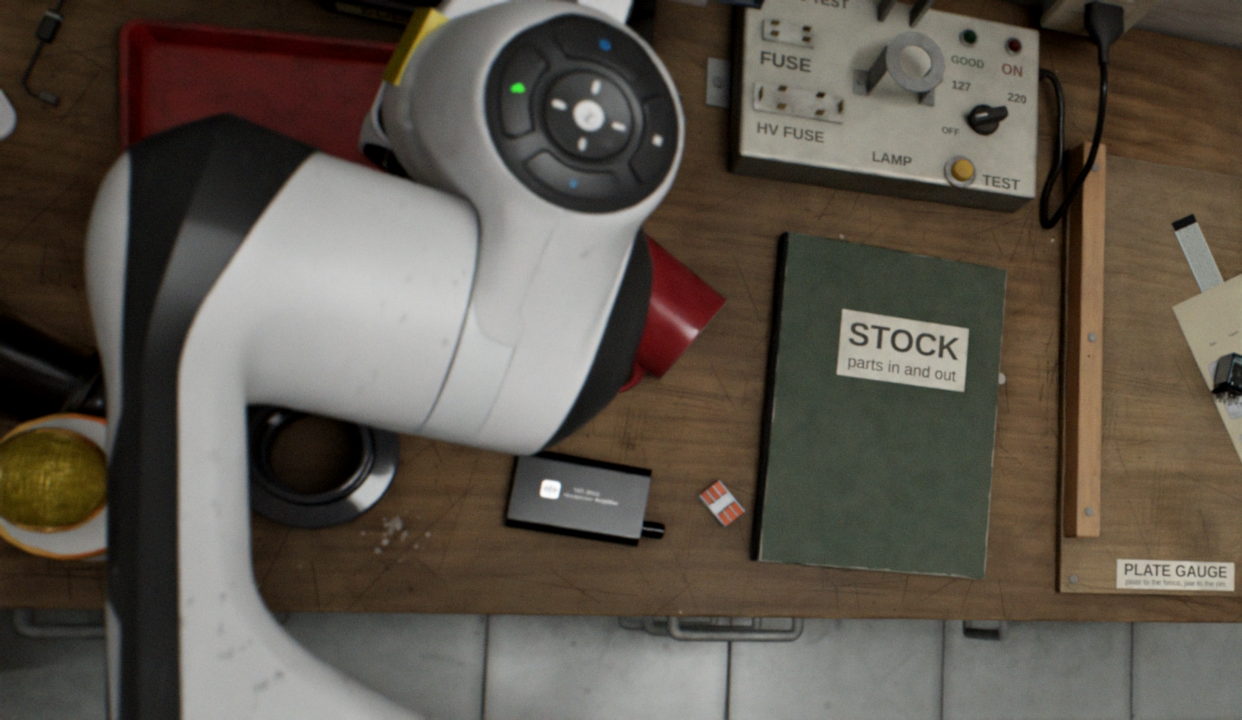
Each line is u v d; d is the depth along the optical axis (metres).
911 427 1.145
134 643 0.412
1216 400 1.265
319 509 0.927
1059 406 1.220
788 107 1.080
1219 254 1.287
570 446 1.052
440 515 1.012
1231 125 1.318
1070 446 1.197
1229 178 1.298
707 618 1.954
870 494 1.127
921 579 1.158
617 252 0.520
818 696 2.010
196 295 0.453
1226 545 1.267
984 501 1.167
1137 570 1.228
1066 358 1.215
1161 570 1.238
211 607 0.423
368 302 0.486
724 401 1.102
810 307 1.118
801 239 1.119
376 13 0.996
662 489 1.078
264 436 0.927
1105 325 1.233
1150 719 2.227
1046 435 1.215
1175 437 1.254
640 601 1.065
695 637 1.213
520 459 1.023
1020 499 1.200
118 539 0.430
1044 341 1.221
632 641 1.911
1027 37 1.175
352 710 0.429
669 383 1.086
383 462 0.946
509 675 1.844
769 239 1.127
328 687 0.430
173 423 0.439
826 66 1.101
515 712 1.843
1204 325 1.274
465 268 0.507
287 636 0.437
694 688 1.940
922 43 1.070
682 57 1.109
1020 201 1.177
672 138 0.508
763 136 1.076
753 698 1.972
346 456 0.990
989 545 1.185
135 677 0.409
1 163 0.919
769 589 1.106
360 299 0.485
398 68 0.569
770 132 1.078
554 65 0.479
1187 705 2.256
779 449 1.099
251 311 0.464
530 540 1.036
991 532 1.187
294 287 0.472
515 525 1.021
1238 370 1.255
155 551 0.422
